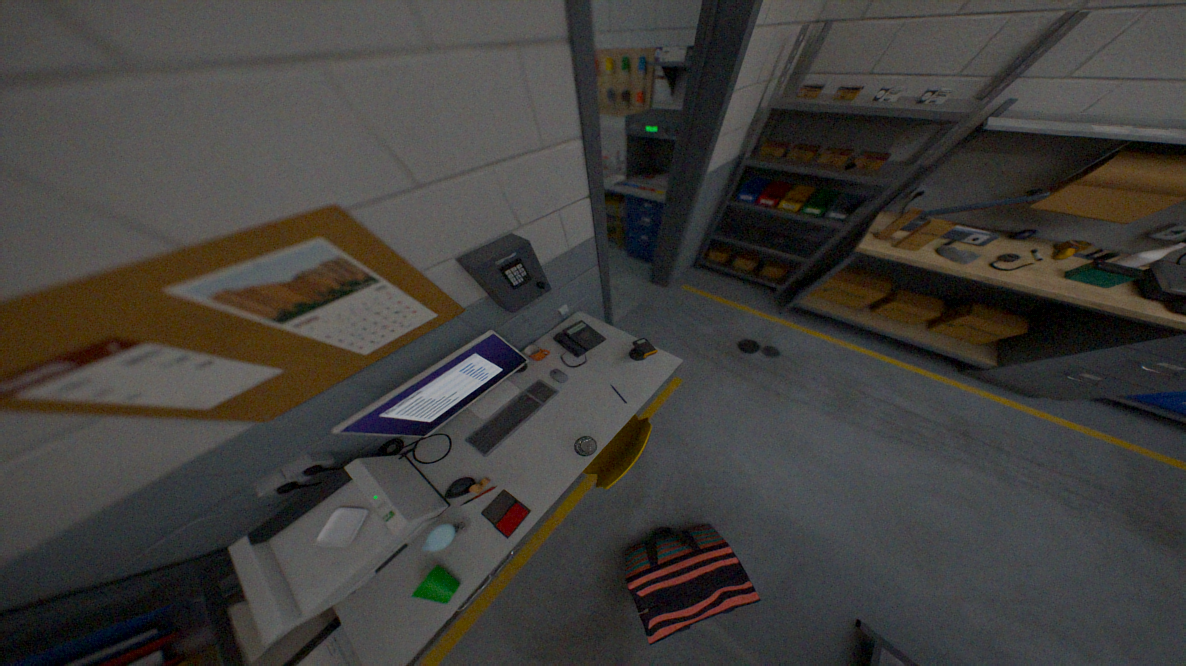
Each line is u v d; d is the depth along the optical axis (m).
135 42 0.263
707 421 1.644
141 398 0.420
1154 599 1.091
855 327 2.099
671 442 1.569
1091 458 1.437
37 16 0.230
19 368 0.326
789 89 1.492
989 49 1.085
